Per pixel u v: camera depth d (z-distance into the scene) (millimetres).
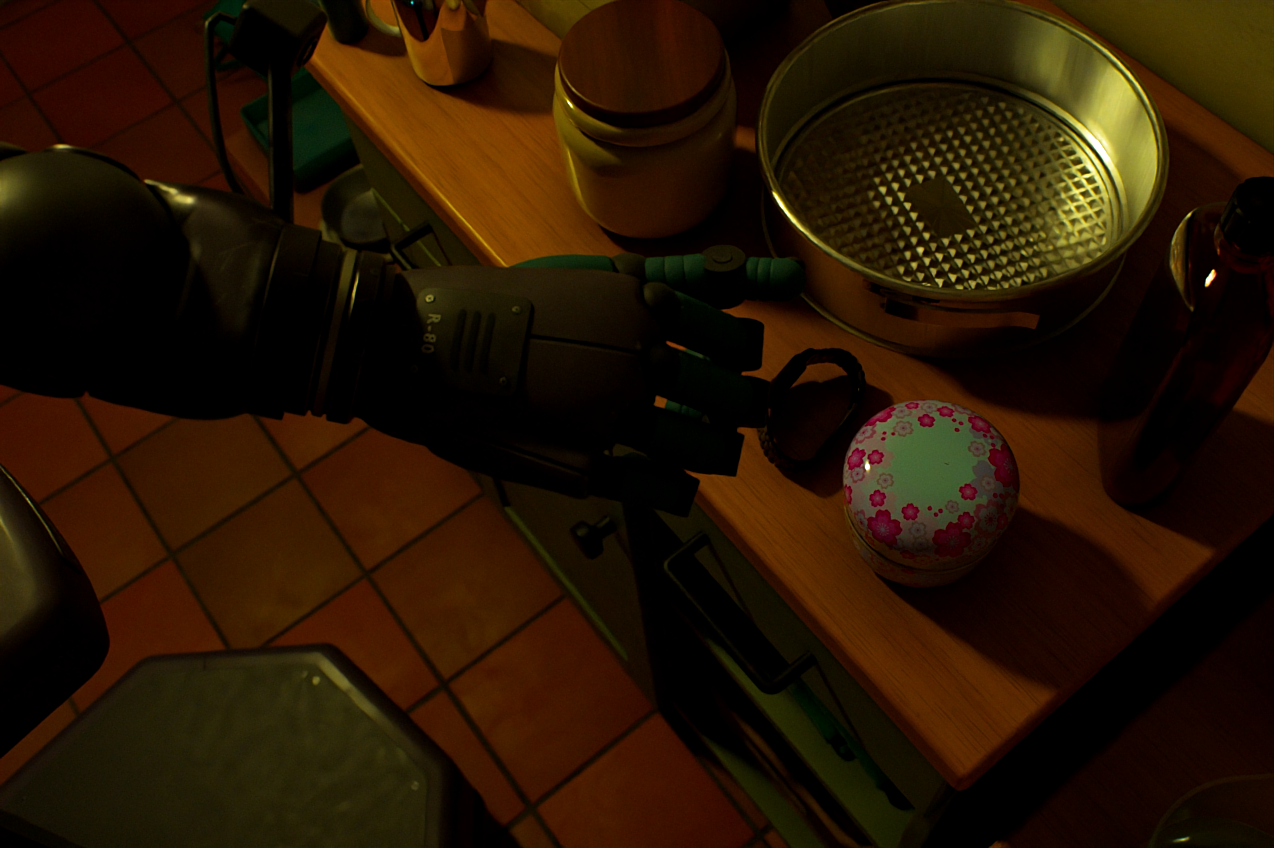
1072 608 669
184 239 394
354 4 907
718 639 795
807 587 684
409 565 1672
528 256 816
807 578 687
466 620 1627
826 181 833
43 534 709
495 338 400
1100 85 802
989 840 1448
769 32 912
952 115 858
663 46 735
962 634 665
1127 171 799
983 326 708
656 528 1059
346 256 403
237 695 1325
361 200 1827
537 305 403
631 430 399
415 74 910
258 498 1742
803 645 789
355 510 1721
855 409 741
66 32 2268
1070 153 833
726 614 1152
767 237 810
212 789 1274
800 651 803
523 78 901
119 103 2164
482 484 1594
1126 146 796
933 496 617
